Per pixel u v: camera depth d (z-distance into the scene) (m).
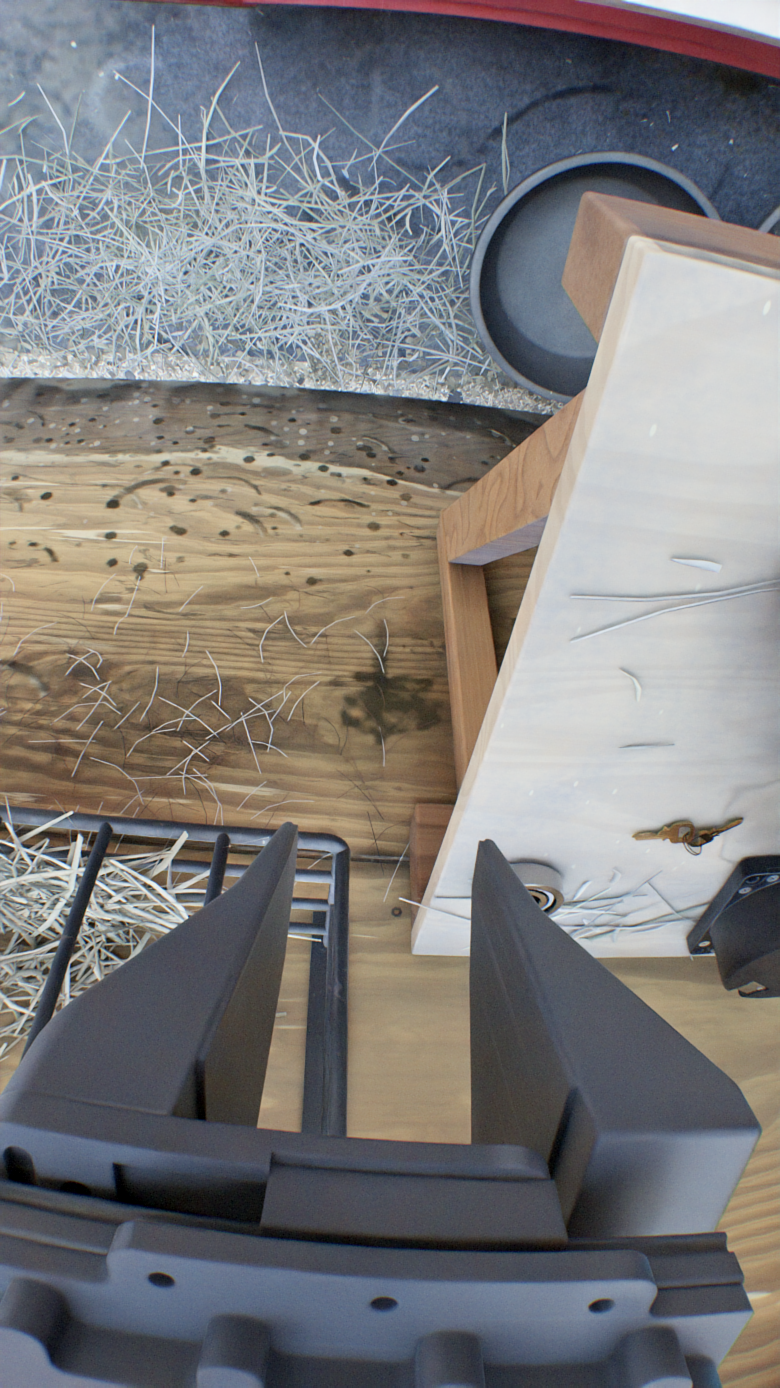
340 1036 0.318
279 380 1.066
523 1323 0.057
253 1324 0.057
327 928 0.490
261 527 0.831
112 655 0.681
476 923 0.139
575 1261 0.057
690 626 0.280
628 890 0.447
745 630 0.281
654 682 0.305
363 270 0.939
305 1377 0.057
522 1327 0.057
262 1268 0.055
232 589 0.757
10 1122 0.066
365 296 0.970
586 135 0.792
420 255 0.924
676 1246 0.065
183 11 0.684
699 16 0.164
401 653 0.720
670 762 0.347
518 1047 0.103
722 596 0.268
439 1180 0.067
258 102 0.771
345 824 0.589
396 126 0.793
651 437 0.220
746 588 0.263
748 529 0.244
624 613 0.276
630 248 0.187
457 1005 0.499
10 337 0.994
